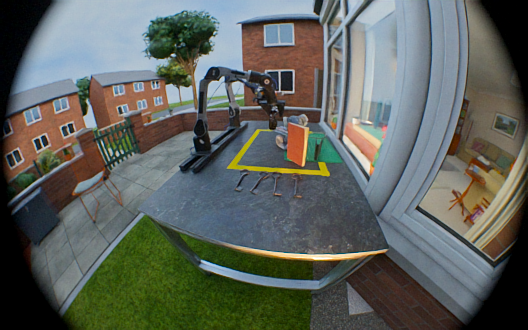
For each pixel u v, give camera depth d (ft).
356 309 1.391
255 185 1.586
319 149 2.154
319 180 1.670
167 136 11.196
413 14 0.483
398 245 1.093
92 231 2.269
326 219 1.131
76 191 2.022
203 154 2.160
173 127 11.835
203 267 1.951
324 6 3.045
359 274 1.713
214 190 1.543
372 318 1.097
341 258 0.904
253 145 2.741
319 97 13.624
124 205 3.802
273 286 1.719
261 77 1.935
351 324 1.143
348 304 1.541
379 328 0.848
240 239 0.991
